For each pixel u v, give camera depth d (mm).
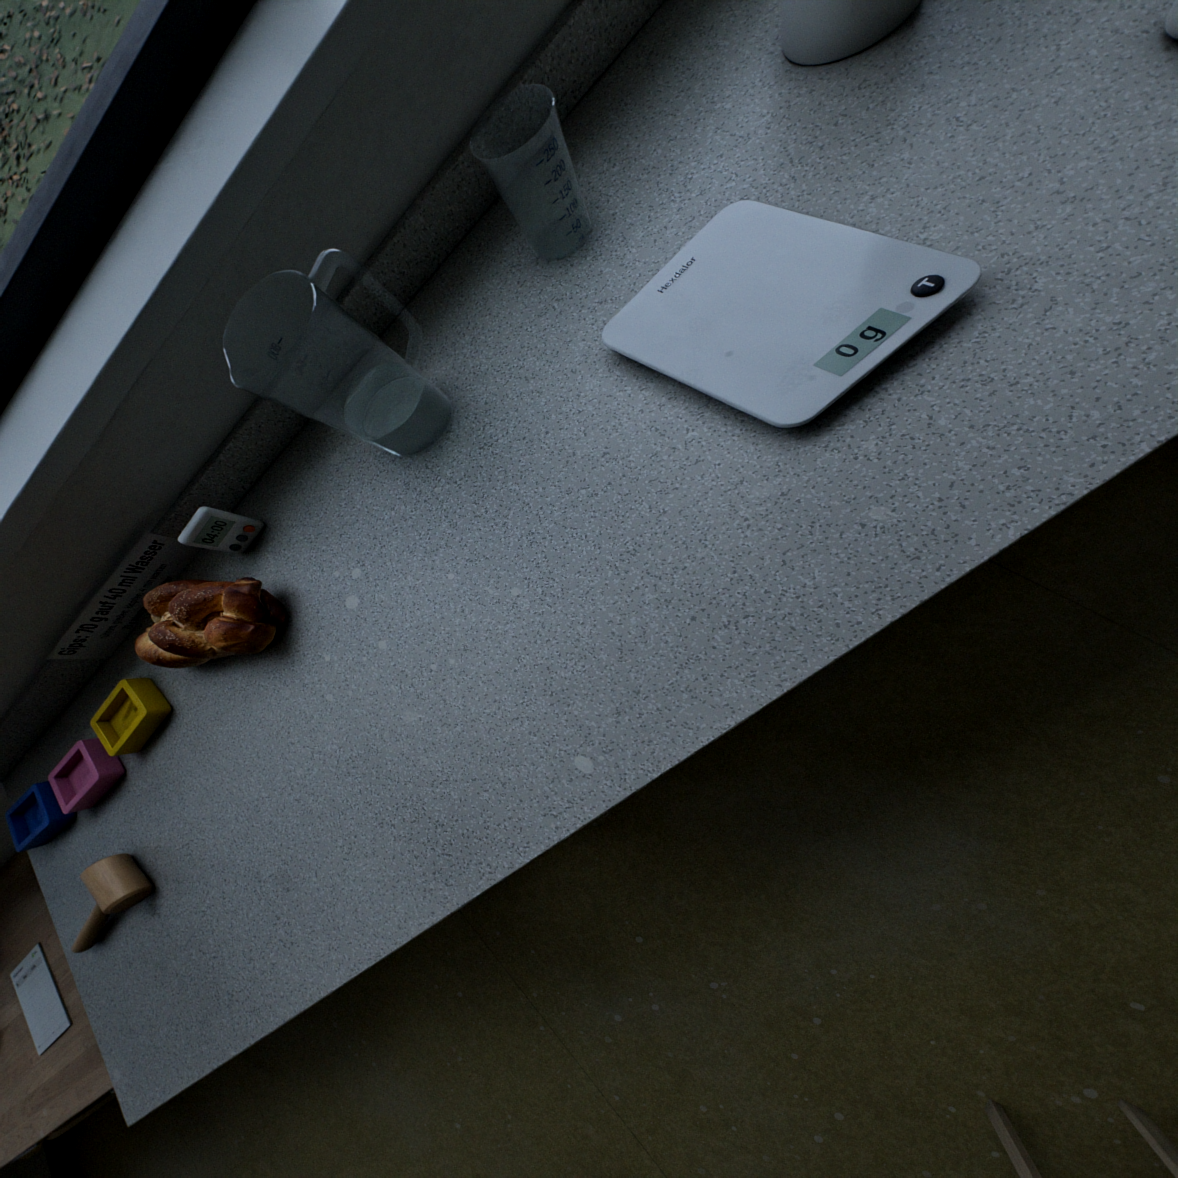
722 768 1104
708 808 1106
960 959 899
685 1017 1077
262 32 328
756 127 346
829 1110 953
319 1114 1455
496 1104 1233
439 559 420
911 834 949
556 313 399
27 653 563
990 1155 853
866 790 987
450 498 422
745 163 346
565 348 391
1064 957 843
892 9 302
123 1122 1820
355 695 442
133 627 604
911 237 297
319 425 504
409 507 440
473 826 376
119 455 445
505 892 1289
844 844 992
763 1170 986
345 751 439
